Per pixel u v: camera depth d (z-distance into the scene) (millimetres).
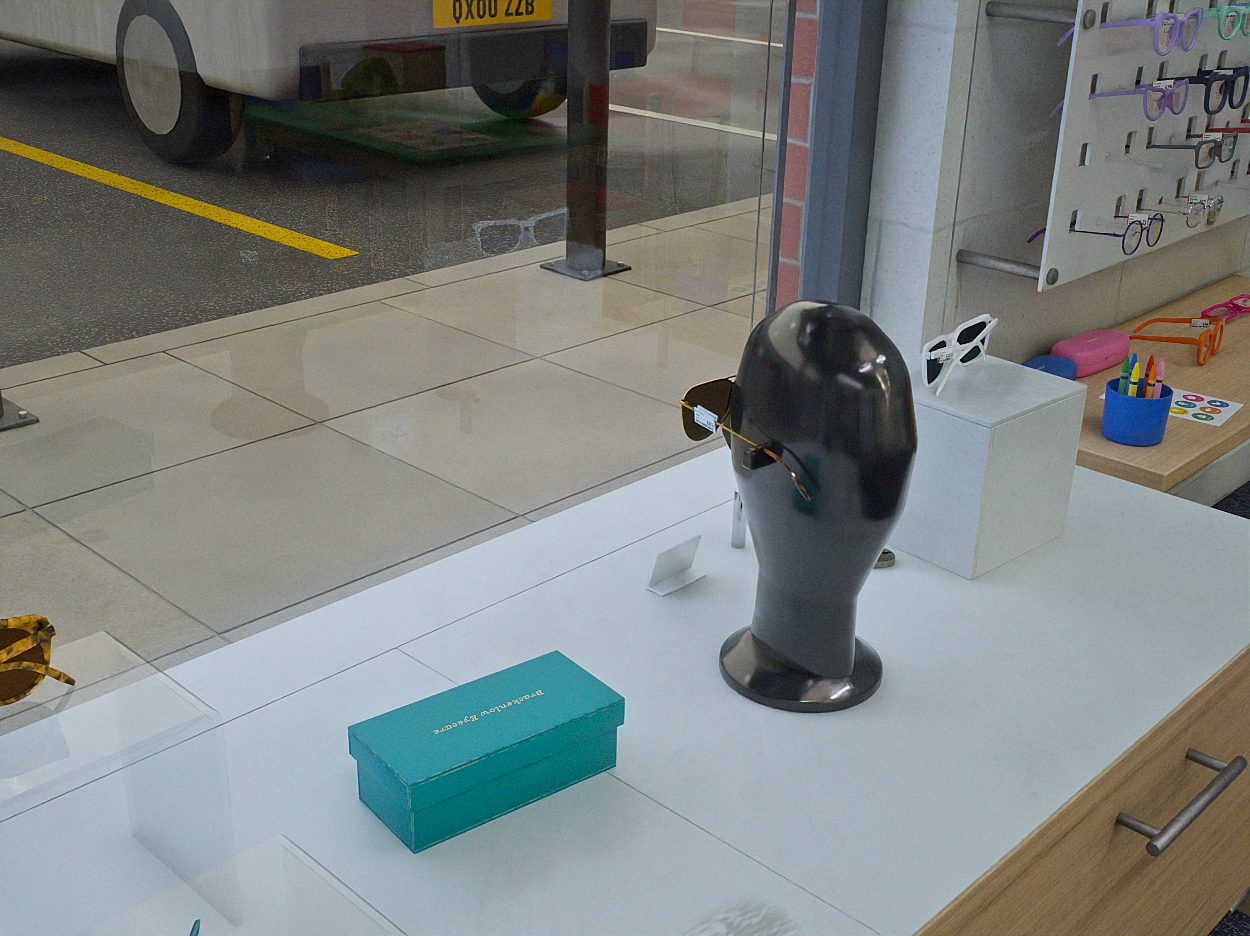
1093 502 1540
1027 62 1726
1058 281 1686
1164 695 1188
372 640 1238
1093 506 1530
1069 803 1049
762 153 1272
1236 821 1429
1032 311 1923
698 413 1135
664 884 957
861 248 1747
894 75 1662
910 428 1061
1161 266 2186
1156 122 1752
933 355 1347
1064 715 1157
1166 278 2212
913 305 1729
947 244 1715
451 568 1364
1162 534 1471
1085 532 1471
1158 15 1545
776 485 1103
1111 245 1761
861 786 1062
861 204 1720
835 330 1060
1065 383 1406
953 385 1393
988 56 1660
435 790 966
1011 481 1360
